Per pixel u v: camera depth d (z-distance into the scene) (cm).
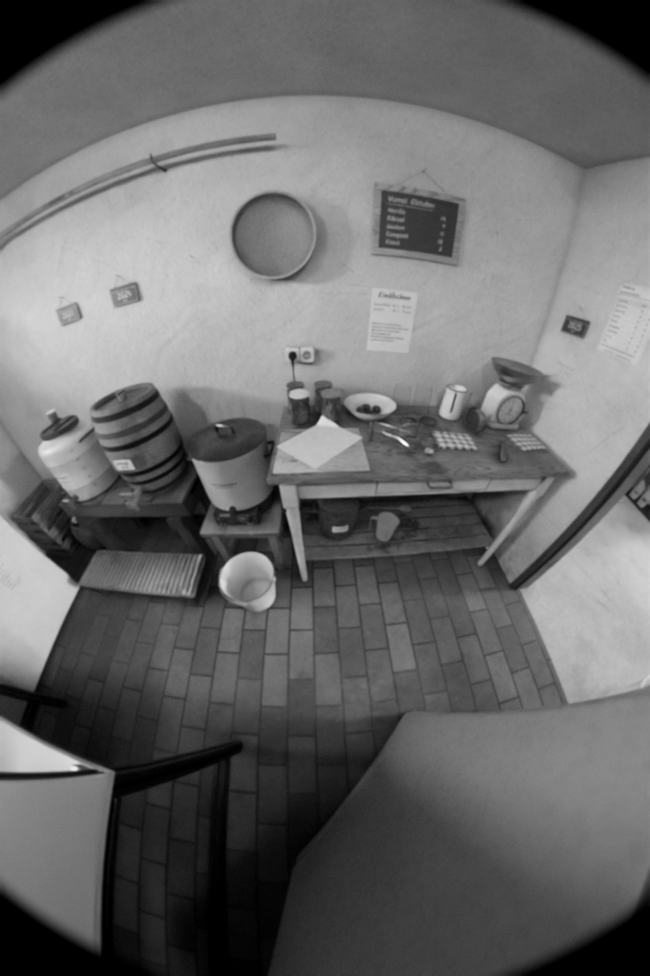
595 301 65.5
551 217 60.6
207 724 85.2
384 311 96.2
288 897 26.7
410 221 69.9
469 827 19.9
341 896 20.2
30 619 83.9
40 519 124.0
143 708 85.2
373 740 83.8
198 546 134.3
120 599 126.0
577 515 91.0
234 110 37.5
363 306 94.8
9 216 36.9
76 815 12.5
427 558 154.8
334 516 123.8
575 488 92.1
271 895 34.5
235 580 131.2
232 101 34.7
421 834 25.4
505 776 23.4
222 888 29.3
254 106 37.4
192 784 64.9
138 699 87.8
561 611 119.9
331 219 70.2
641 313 48.5
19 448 121.3
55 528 130.0
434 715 64.3
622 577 129.7
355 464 87.0
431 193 61.4
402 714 91.5
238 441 97.5
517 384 95.0
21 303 65.4
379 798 48.5
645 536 155.0
